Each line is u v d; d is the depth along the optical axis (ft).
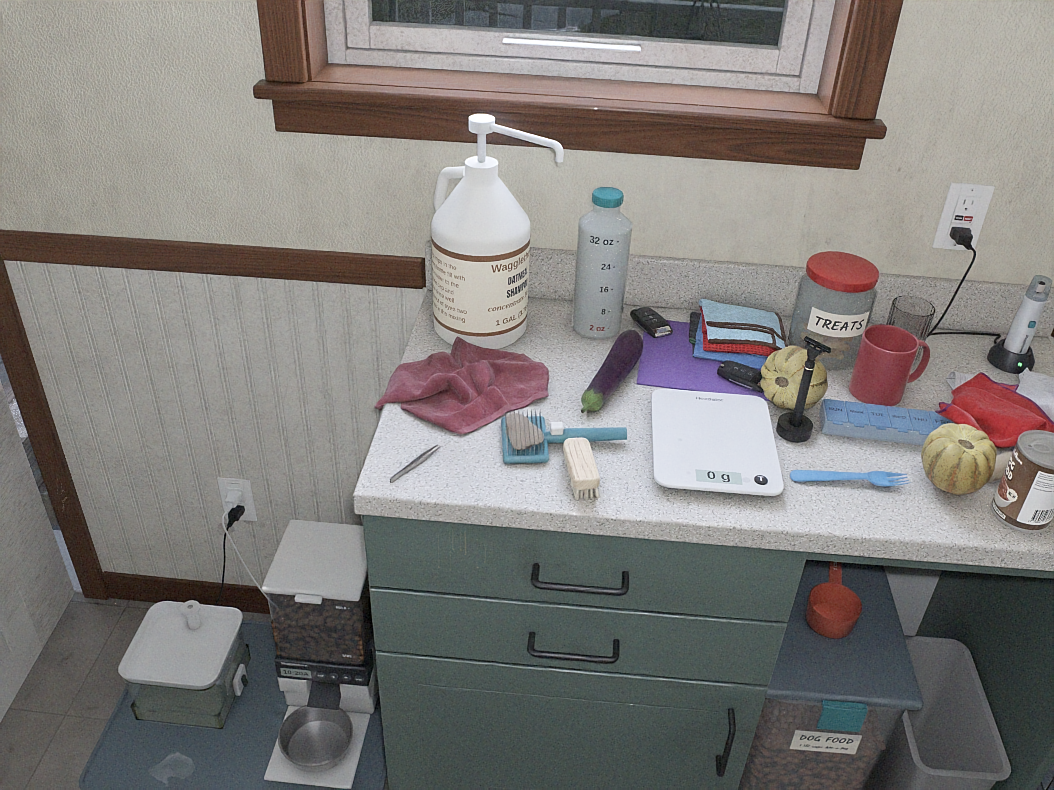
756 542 3.922
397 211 5.201
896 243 5.058
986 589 5.618
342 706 6.440
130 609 7.181
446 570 4.219
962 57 4.474
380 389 5.914
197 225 5.354
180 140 5.063
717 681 4.531
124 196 5.285
